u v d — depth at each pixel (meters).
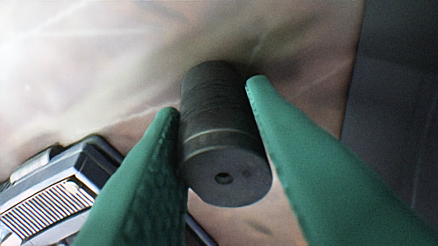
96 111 0.099
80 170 0.084
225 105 0.058
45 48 0.092
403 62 0.056
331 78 0.077
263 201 0.103
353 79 0.073
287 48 0.076
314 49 0.074
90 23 0.084
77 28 0.086
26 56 0.095
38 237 0.107
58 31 0.088
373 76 0.065
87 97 0.097
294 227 0.105
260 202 0.104
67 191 0.092
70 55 0.091
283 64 0.078
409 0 0.053
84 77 0.093
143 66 0.087
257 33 0.076
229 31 0.077
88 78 0.093
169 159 0.055
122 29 0.083
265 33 0.075
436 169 0.055
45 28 0.089
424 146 0.056
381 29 0.061
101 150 0.100
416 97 0.054
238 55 0.080
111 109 0.097
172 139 0.060
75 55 0.090
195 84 0.072
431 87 0.051
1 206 0.099
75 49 0.089
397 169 0.063
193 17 0.078
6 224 0.108
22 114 0.109
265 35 0.076
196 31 0.079
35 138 0.114
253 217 0.108
